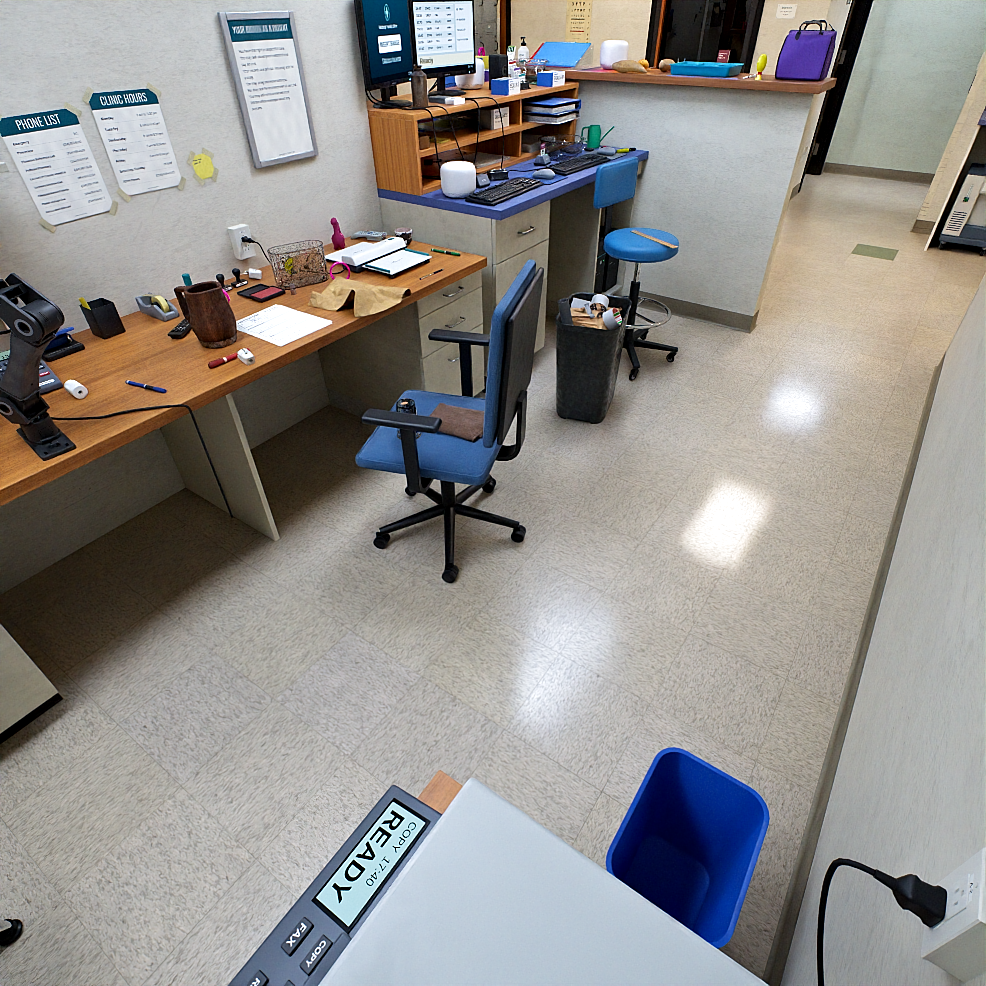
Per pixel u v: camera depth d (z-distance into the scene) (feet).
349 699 5.773
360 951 1.482
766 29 16.466
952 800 2.500
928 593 4.402
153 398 5.410
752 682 5.888
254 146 7.316
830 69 18.029
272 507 7.961
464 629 6.404
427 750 5.377
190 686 5.893
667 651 6.172
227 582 6.941
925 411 9.613
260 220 7.793
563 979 1.437
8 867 4.672
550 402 9.977
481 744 5.417
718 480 8.344
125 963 4.201
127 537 7.534
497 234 8.470
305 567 7.117
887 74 20.357
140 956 4.231
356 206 8.979
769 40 16.554
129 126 6.212
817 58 9.271
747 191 10.702
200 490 8.021
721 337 11.832
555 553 7.269
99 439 4.910
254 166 7.447
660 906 4.430
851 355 11.208
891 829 3.059
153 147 6.463
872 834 3.317
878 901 2.819
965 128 15.273
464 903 1.559
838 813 4.234
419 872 1.615
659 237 9.763
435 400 7.118
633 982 1.432
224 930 4.346
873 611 6.342
